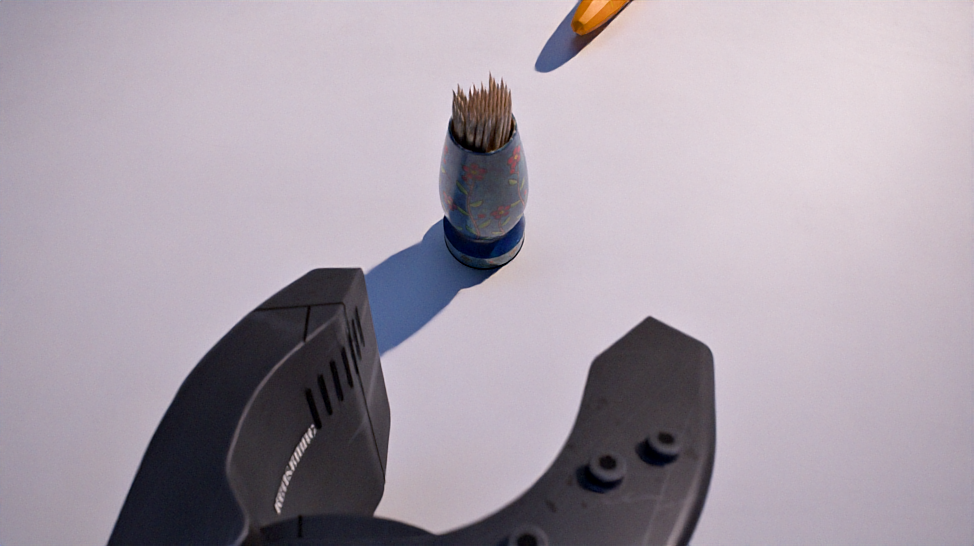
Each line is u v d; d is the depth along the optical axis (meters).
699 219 0.287
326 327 0.121
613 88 0.320
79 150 0.315
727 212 0.288
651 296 0.272
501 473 0.242
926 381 0.249
